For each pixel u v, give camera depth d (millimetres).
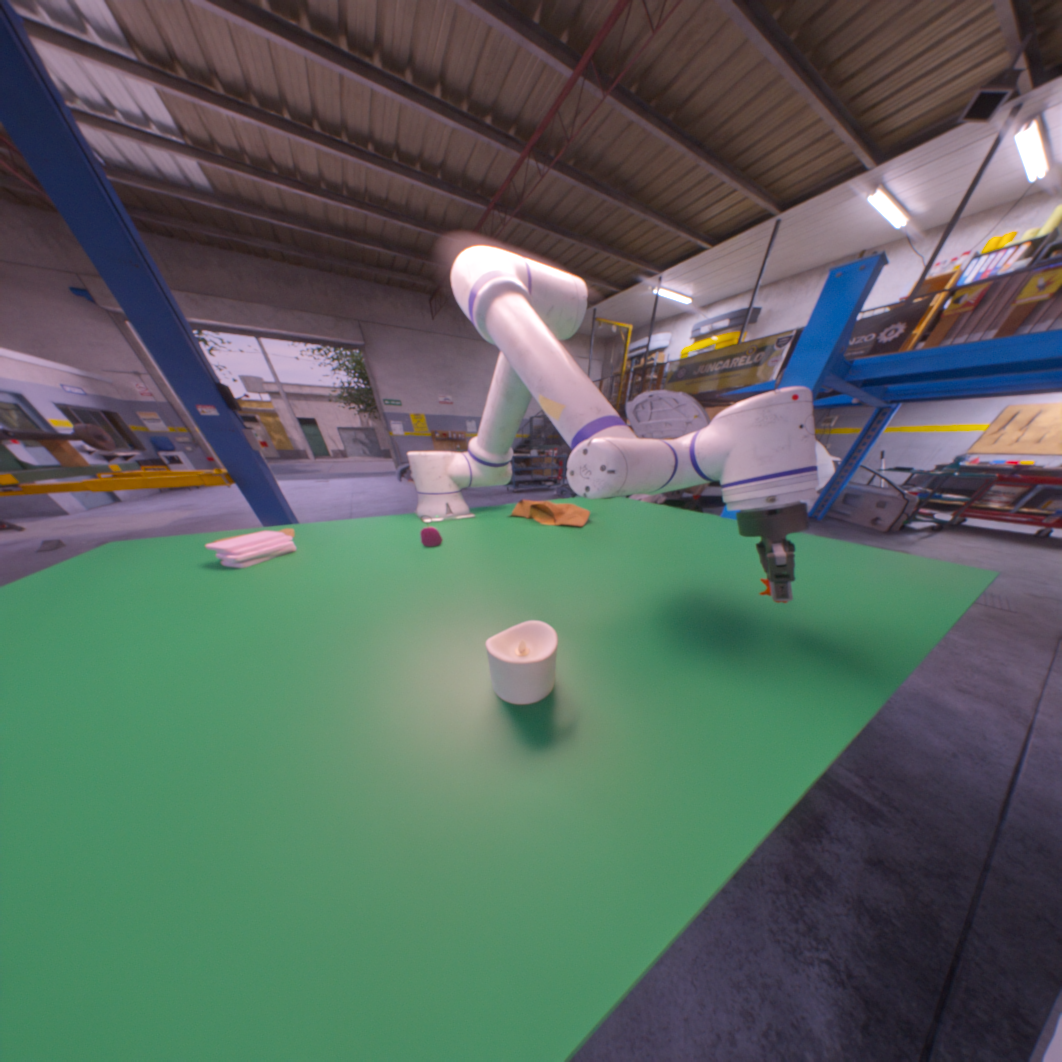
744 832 211
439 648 399
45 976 153
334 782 241
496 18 2212
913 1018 523
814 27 2298
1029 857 728
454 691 330
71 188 1481
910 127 3011
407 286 6717
